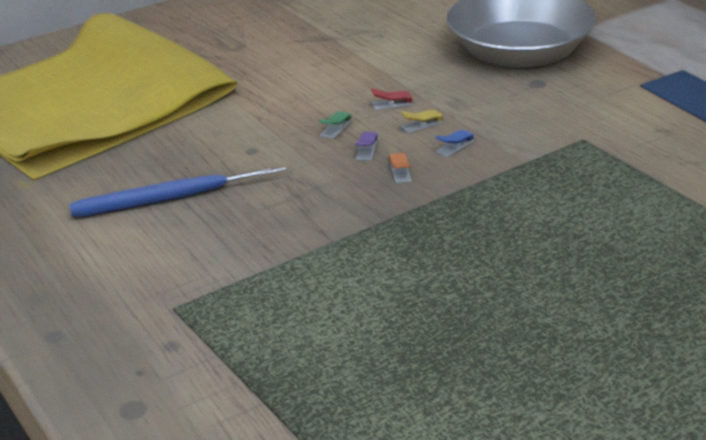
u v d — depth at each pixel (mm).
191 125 893
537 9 999
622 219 767
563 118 876
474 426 623
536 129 865
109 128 874
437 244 754
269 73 954
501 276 725
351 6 1048
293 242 766
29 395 660
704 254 733
